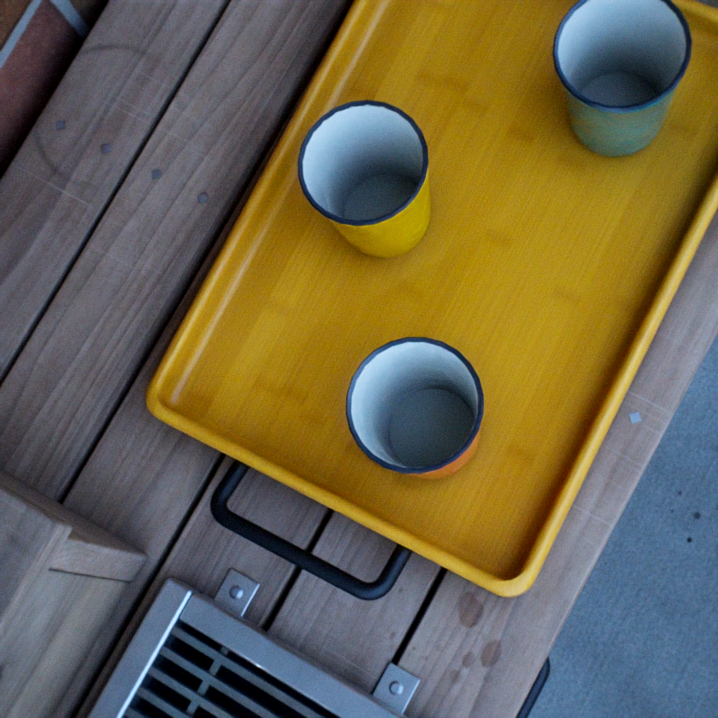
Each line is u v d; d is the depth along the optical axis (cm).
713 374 164.1
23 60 94.2
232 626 82.0
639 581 160.0
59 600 76.4
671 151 85.8
